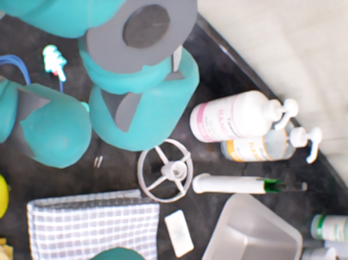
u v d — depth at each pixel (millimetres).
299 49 414
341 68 401
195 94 554
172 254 488
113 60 55
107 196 406
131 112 72
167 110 75
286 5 360
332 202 763
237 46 472
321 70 426
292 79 476
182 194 496
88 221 343
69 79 421
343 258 827
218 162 569
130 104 70
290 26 386
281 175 682
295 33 393
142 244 395
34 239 315
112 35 50
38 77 394
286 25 388
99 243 351
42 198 379
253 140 506
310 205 753
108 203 371
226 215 561
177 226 497
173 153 512
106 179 438
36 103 96
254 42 447
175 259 490
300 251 705
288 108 396
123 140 80
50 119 95
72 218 329
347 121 492
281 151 529
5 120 92
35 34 394
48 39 406
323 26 357
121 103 68
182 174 475
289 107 395
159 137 83
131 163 465
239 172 599
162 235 481
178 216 500
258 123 436
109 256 87
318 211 779
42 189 381
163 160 479
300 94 497
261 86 504
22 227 356
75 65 428
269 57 459
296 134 457
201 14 445
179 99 74
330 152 602
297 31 388
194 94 553
